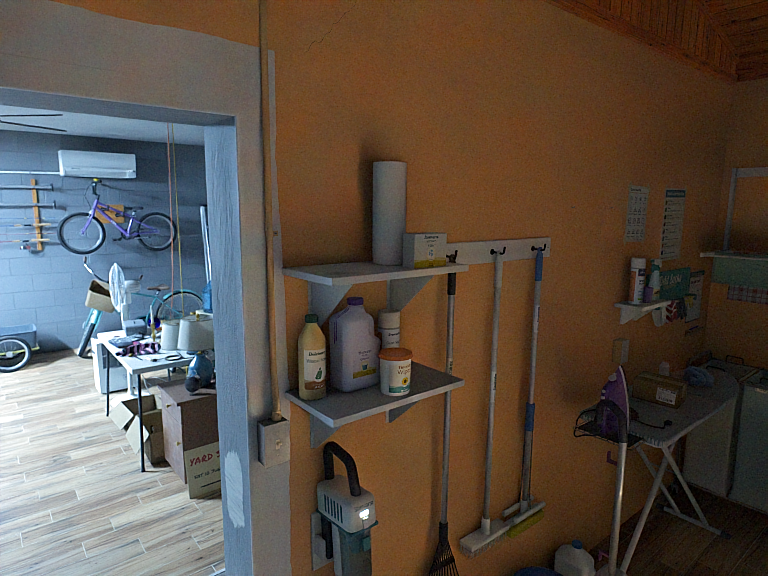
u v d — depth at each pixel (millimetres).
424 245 1323
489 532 1962
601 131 2214
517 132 1849
